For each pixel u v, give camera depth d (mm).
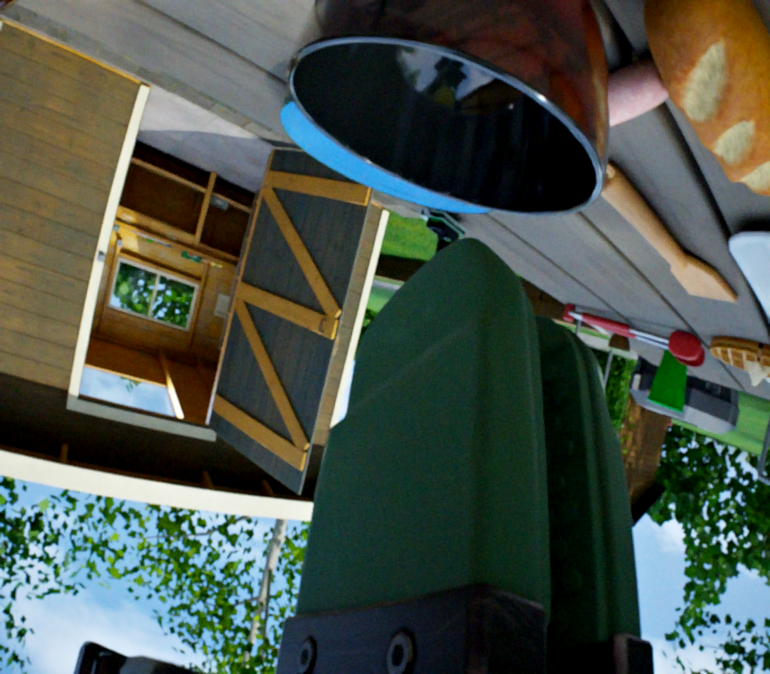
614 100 221
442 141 222
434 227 635
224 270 6568
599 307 845
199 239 5785
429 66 211
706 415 1648
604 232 471
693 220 349
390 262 7616
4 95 2586
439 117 220
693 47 146
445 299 73
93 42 2629
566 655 57
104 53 2782
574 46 117
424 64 210
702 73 155
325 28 124
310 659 56
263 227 3733
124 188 5694
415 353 74
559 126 186
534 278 835
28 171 2772
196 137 4319
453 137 221
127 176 5693
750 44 138
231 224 6625
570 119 117
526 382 59
